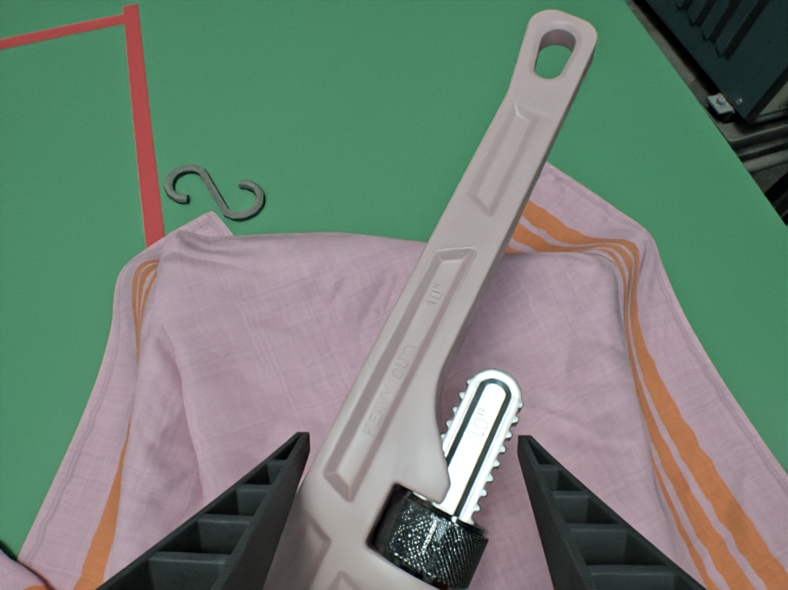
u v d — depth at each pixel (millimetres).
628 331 295
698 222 351
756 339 316
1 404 292
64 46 414
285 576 144
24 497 271
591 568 96
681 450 285
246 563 104
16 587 245
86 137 374
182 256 251
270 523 121
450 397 252
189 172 359
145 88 394
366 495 145
